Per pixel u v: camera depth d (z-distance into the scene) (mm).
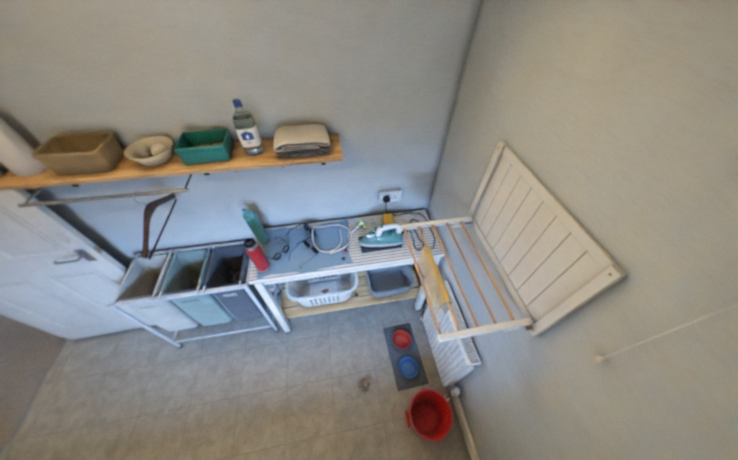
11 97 1026
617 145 628
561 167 788
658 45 531
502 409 1279
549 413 965
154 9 915
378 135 1438
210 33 990
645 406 638
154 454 1675
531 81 859
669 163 536
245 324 2226
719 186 471
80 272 1583
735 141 446
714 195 479
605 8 618
